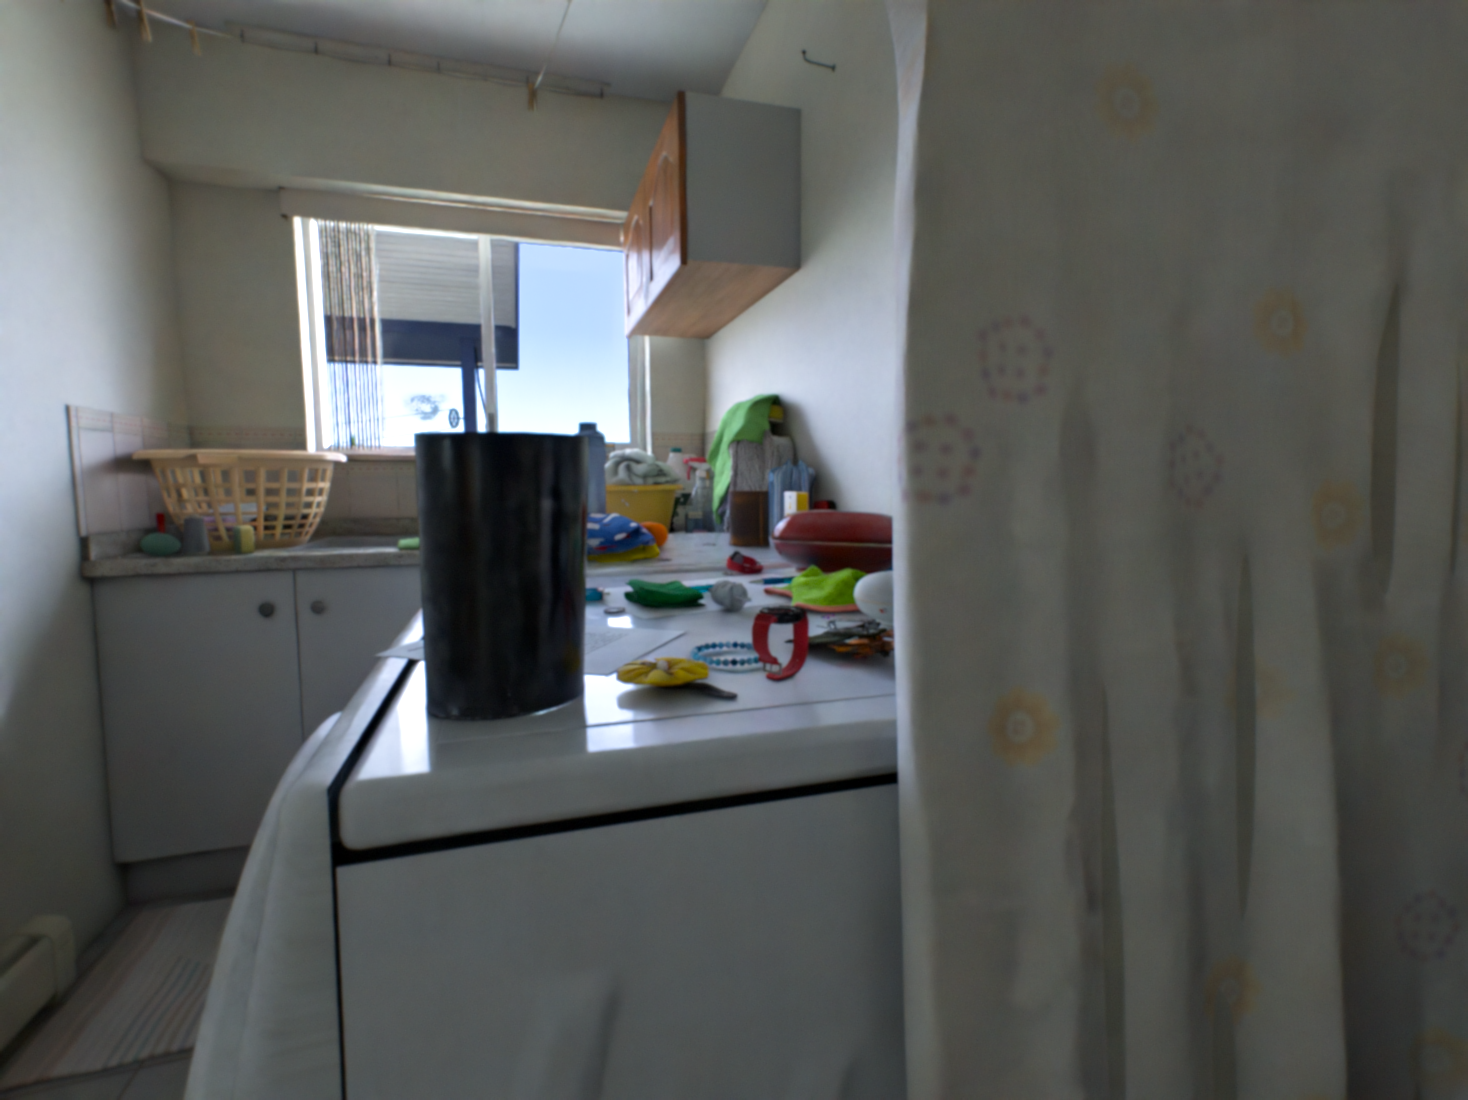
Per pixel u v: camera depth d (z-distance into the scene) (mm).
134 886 1876
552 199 2408
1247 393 387
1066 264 347
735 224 1751
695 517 2334
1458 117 427
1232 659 389
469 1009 346
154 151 2086
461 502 395
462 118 2310
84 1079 1333
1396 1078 428
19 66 1579
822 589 763
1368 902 420
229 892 1920
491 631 402
